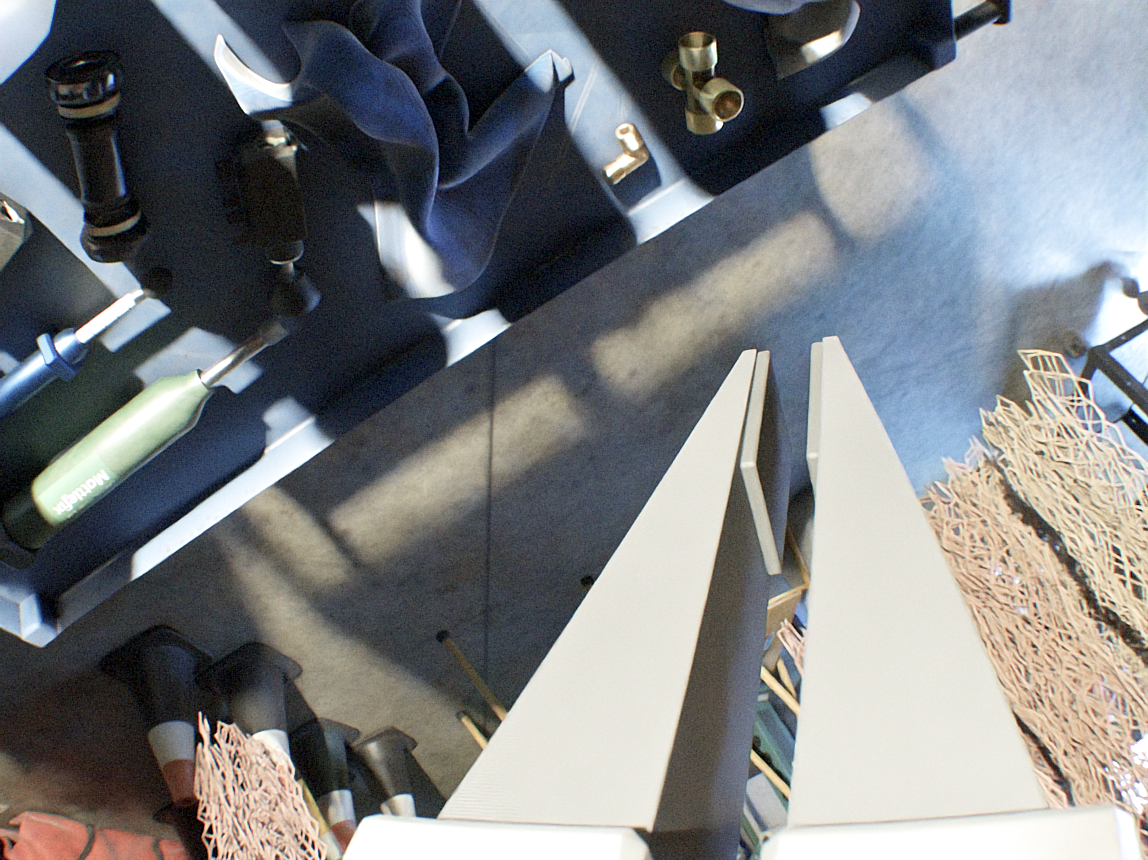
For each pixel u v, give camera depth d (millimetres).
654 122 614
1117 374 2903
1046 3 1844
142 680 2029
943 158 2099
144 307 539
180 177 489
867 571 83
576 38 540
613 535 2669
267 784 1742
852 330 2460
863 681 71
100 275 508
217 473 668
